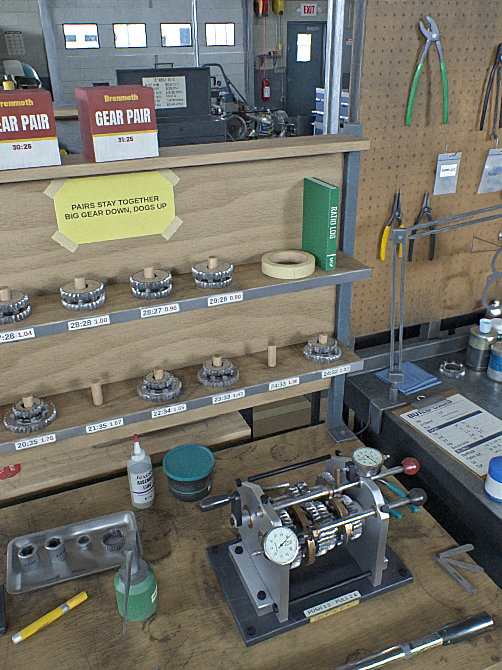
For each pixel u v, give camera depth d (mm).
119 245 1122
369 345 2056
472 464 1390
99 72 10499
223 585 1079
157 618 1037
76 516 1261
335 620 1029
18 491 1354
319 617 1027
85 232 1085
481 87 1553
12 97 875
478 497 1298
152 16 10494
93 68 10435
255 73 11733
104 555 1160
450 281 1803
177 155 1009
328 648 983
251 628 992
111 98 927
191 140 3926
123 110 942
